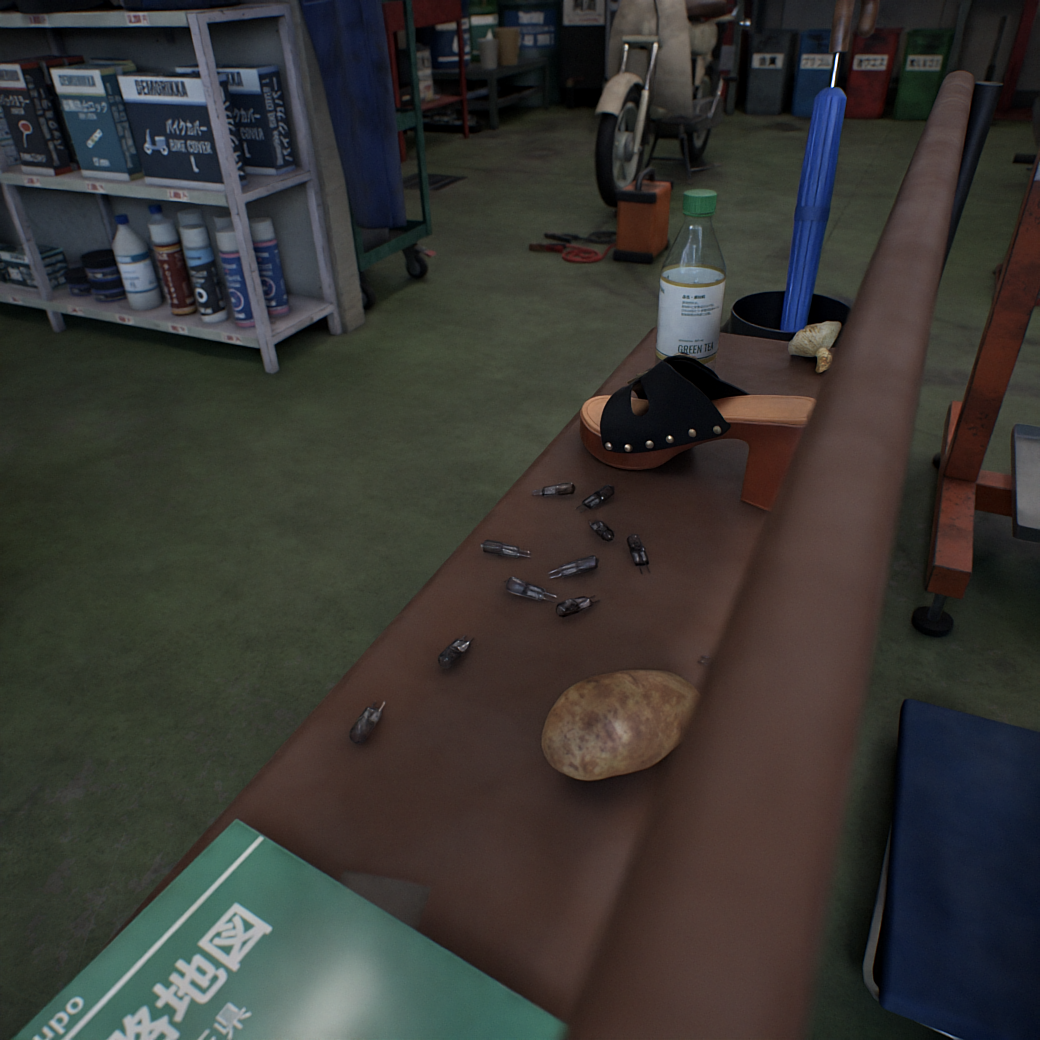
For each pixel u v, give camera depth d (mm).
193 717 1139
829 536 184
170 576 1405
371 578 1382
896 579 1335
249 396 1980
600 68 5228
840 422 229
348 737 527
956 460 1328
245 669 1213
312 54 1935
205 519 1546
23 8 1974
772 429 678
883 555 188
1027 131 4331
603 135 2889
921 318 297
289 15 1870
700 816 127
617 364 2064
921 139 569
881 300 305
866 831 959
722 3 3467
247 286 1968
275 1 1881
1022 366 1977
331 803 486
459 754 513
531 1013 375
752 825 124
